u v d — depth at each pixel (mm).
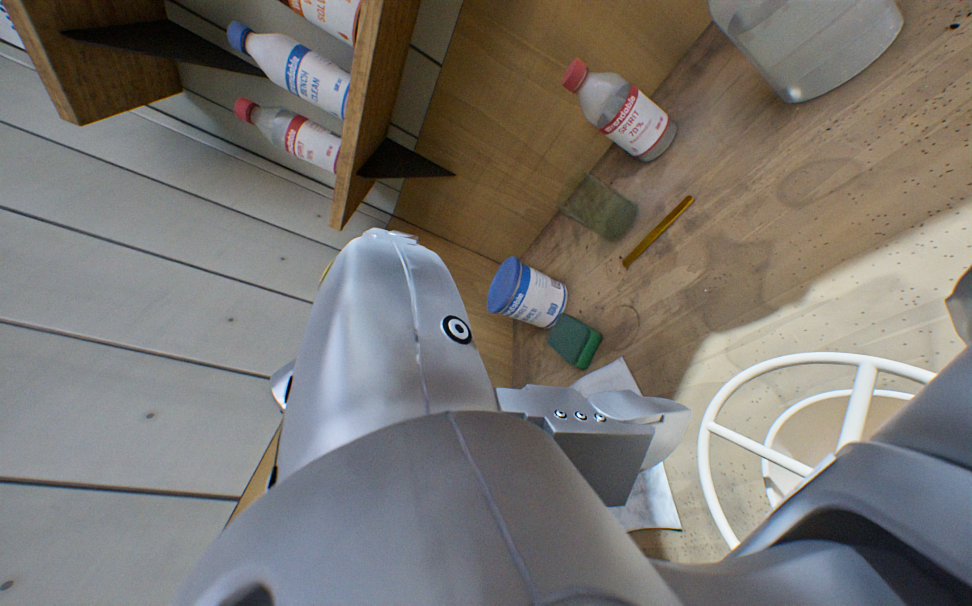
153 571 293
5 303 344
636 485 303
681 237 370
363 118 424
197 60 467
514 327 713
